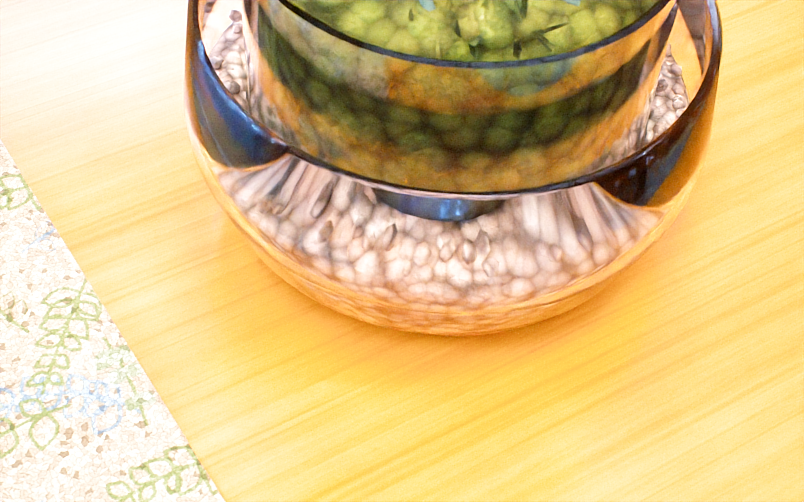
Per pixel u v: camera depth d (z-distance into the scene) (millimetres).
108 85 577
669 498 453
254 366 482
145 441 454
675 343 498
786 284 520
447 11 401
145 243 518
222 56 511
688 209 544
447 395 477
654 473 460
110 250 515
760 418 477
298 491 449
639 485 456
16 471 444
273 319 497
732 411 478
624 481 457
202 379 477
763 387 486
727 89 594
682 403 480
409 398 476
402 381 481
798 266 526
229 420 466
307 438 463
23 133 555
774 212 545
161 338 488
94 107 568
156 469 447
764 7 634
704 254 528
